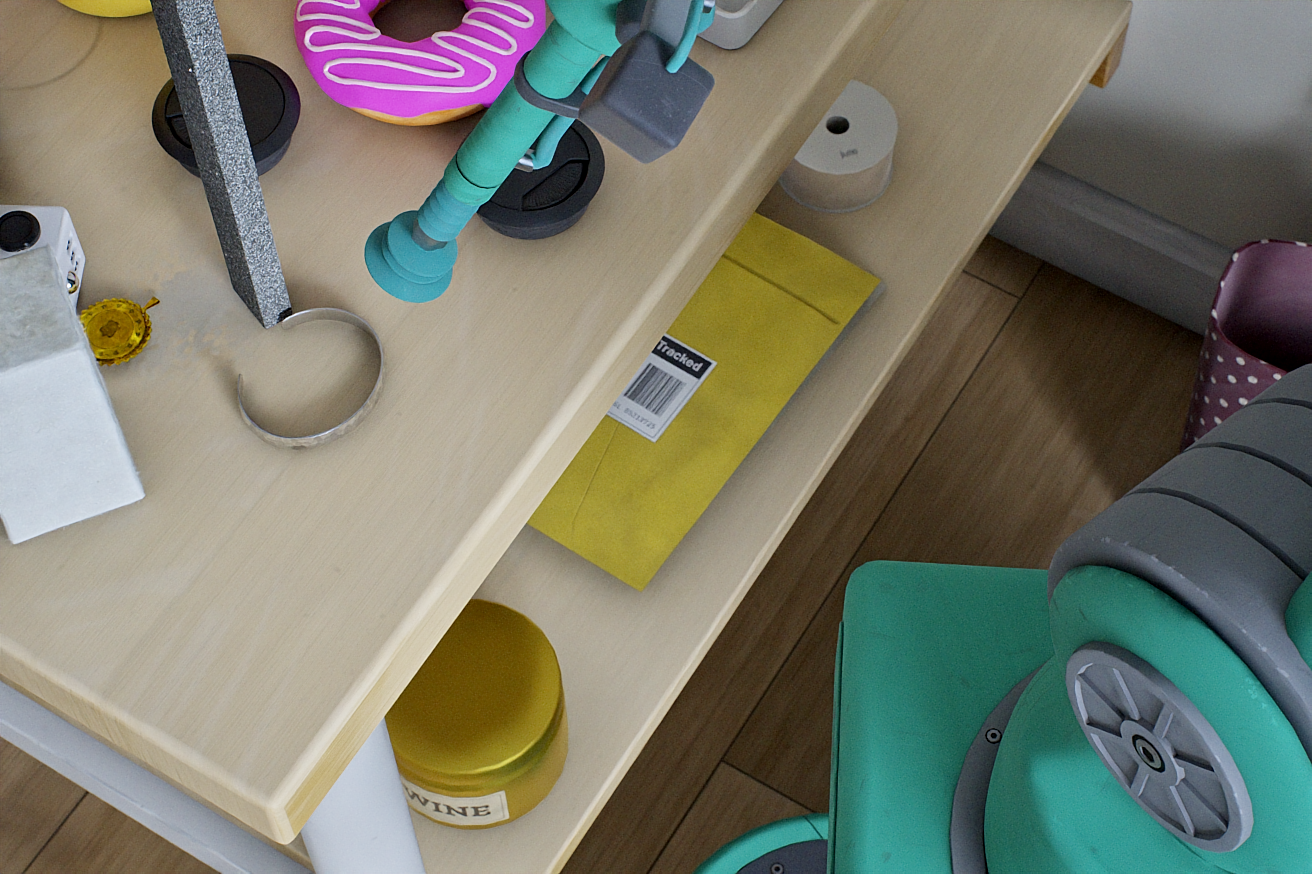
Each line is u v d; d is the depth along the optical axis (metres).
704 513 1.516
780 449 1.540
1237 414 0.697
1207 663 0.633
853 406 1.556
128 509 0.907
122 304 0.947
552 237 0.969
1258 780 0.639
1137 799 0.697
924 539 1.869
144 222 0.976
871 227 1.628
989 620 0.891
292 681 0.870
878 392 1.577
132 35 1.027
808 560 1.861
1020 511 1.881
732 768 1.773
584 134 0.972
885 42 1.711
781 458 1.536
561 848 1.403
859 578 0.904
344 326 0.948
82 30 1.028
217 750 0.856
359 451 0.919
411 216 0.846
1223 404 1.624
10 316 0.827
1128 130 1.844
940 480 1.896
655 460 1.507
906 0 1.071
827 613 1.837
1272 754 0.630
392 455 0.918
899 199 1.640
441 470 0.914
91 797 1.768
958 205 1.637
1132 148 1.858
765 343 1.552
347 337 0.946
